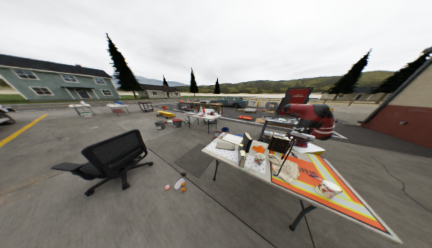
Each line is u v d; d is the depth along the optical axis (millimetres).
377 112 3045
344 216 427
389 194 1019
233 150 918
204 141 2138
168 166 1378
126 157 1015
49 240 671
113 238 684
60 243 658
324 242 678
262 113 5661
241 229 738
